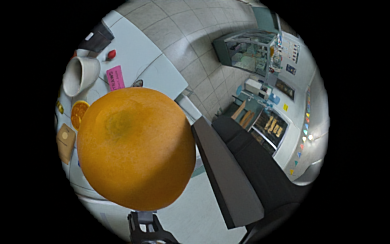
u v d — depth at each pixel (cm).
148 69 16.9
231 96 211.8
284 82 141.9
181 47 71.6
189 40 68.2
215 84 147.2
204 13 35.5
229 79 160.9
